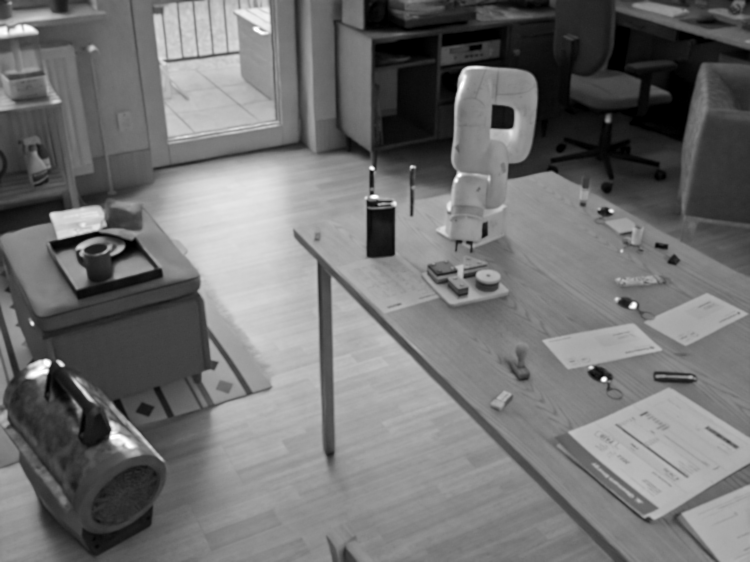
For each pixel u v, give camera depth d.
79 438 2.112
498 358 1.721
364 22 4.175
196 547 2.245
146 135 4.219
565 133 5.008
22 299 2.683
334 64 4.537
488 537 2.284
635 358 1.726
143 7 4.072
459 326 1.823
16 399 2.242
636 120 5.074
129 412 2.722
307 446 2.595
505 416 1.561
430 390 2.844
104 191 4.228
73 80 3.819
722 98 3.305
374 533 2.293
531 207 2.351
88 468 2.057
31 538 2.267
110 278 2.588
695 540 1.305
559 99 4.240
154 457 2.129
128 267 2.649
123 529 2.245
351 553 1.128
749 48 3.997
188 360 2.759
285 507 2.373
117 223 2.812
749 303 1.917
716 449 1.475
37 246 2.784
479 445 2.606
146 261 2.683
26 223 3.909
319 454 2.564
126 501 2.192
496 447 2.599
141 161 4.251
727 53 4.308
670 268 2.055
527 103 1.889
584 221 2.277
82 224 2.893
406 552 2.237
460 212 1.951
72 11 3.844
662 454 1.463
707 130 3.169
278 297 3.357
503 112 4.639
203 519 2.332
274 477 2.477
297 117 4.724
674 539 1.307
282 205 4.103
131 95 4.095
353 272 2.024
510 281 1.994
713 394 1.624
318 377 2.901
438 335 1.792
